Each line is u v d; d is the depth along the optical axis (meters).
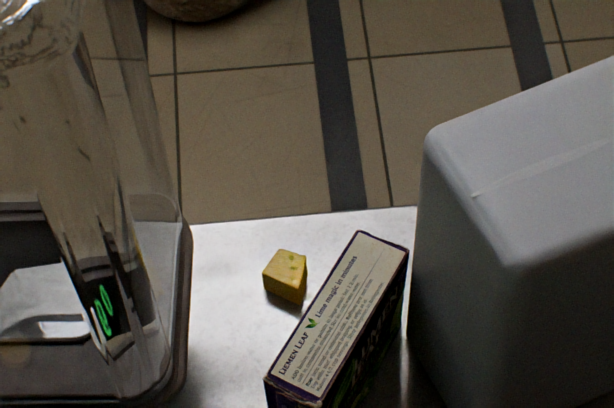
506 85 1.808
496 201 0.441
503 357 0.482
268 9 1.904
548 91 0.468
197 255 0.625
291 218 0.636
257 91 1.813
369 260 0.536
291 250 0.625
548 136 0.456
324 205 1.697
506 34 1.863
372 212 0.637
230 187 1.718
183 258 0.540
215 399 0.580
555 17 1.880
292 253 0.606
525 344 0.476
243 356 0.592
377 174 1.724
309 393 0.502
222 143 1.761
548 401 0.544
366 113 1.785
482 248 0.443
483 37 1.861
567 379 0.532
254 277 0.617
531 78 1.812
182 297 0.530
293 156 1.745
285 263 0.602
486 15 1.885
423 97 1.799
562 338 0.489
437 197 0.468
